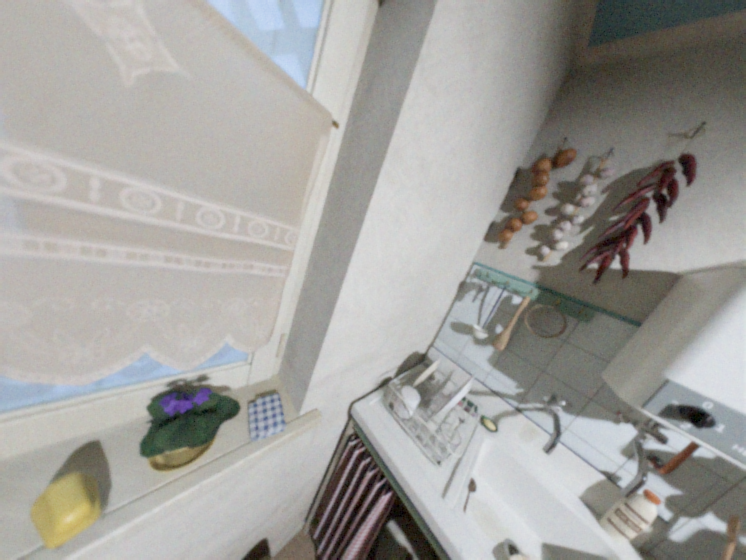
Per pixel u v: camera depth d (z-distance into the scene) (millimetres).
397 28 337
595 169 690
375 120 363
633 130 637
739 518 468
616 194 656
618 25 611
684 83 577
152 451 297
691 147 565
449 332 1004
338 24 308
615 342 640
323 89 331
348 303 447
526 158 824
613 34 633
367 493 704
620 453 624
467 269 960
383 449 579
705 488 526
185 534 410
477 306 921
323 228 466
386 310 583
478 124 492
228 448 394
